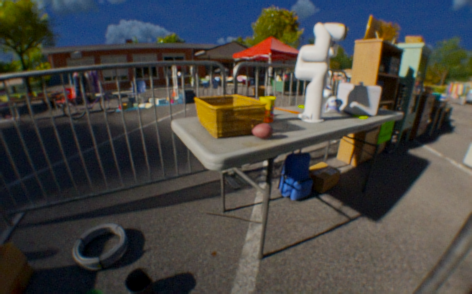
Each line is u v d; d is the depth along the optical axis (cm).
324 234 112.6
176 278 87.2
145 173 192.7
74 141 296.2
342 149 211.5
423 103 254.4
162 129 354.3
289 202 146.3
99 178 180.6
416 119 268.2
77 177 180.8
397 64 184.0
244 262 96.9
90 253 96.8
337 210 133.5
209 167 58.2
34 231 106.7
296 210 136.8
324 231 115.0
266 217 86.3
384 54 202.1
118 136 317.9
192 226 123.5
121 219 126.6
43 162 214.2
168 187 168.6
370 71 165.1
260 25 3152.8
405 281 75.6
